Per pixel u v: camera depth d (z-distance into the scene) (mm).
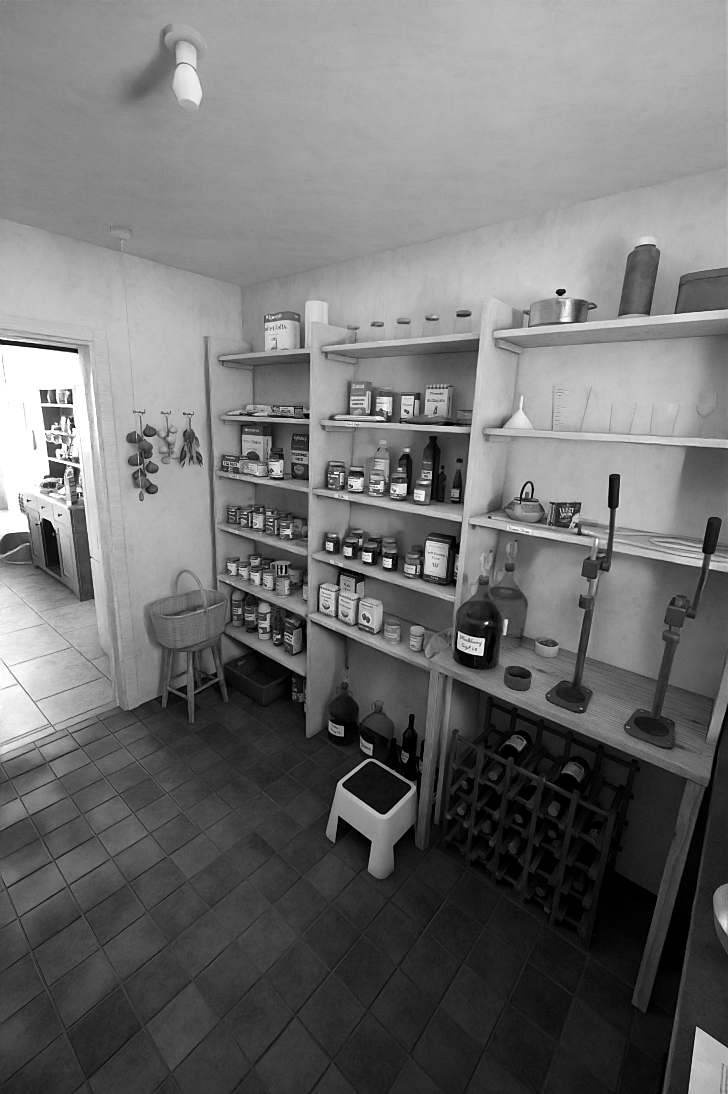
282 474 2455
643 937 1616
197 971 1463
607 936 1615
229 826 1981
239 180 1511
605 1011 1406
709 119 1121
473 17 868
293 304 2507
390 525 2316
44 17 909
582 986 1467
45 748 2386
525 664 1709
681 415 1477
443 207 1639
